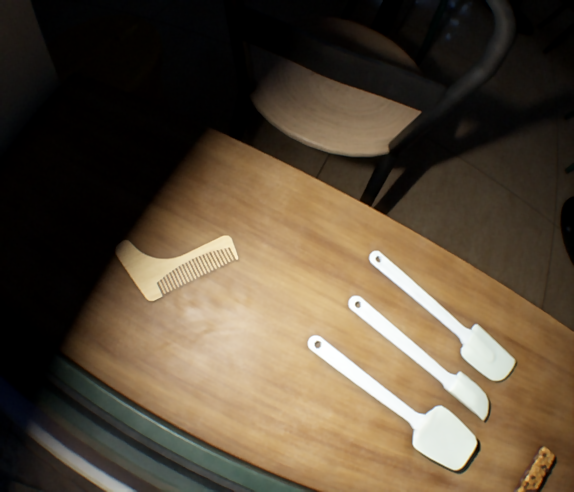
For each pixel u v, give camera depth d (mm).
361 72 474
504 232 1227
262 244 461
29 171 439
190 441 358
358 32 775
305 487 383
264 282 448
